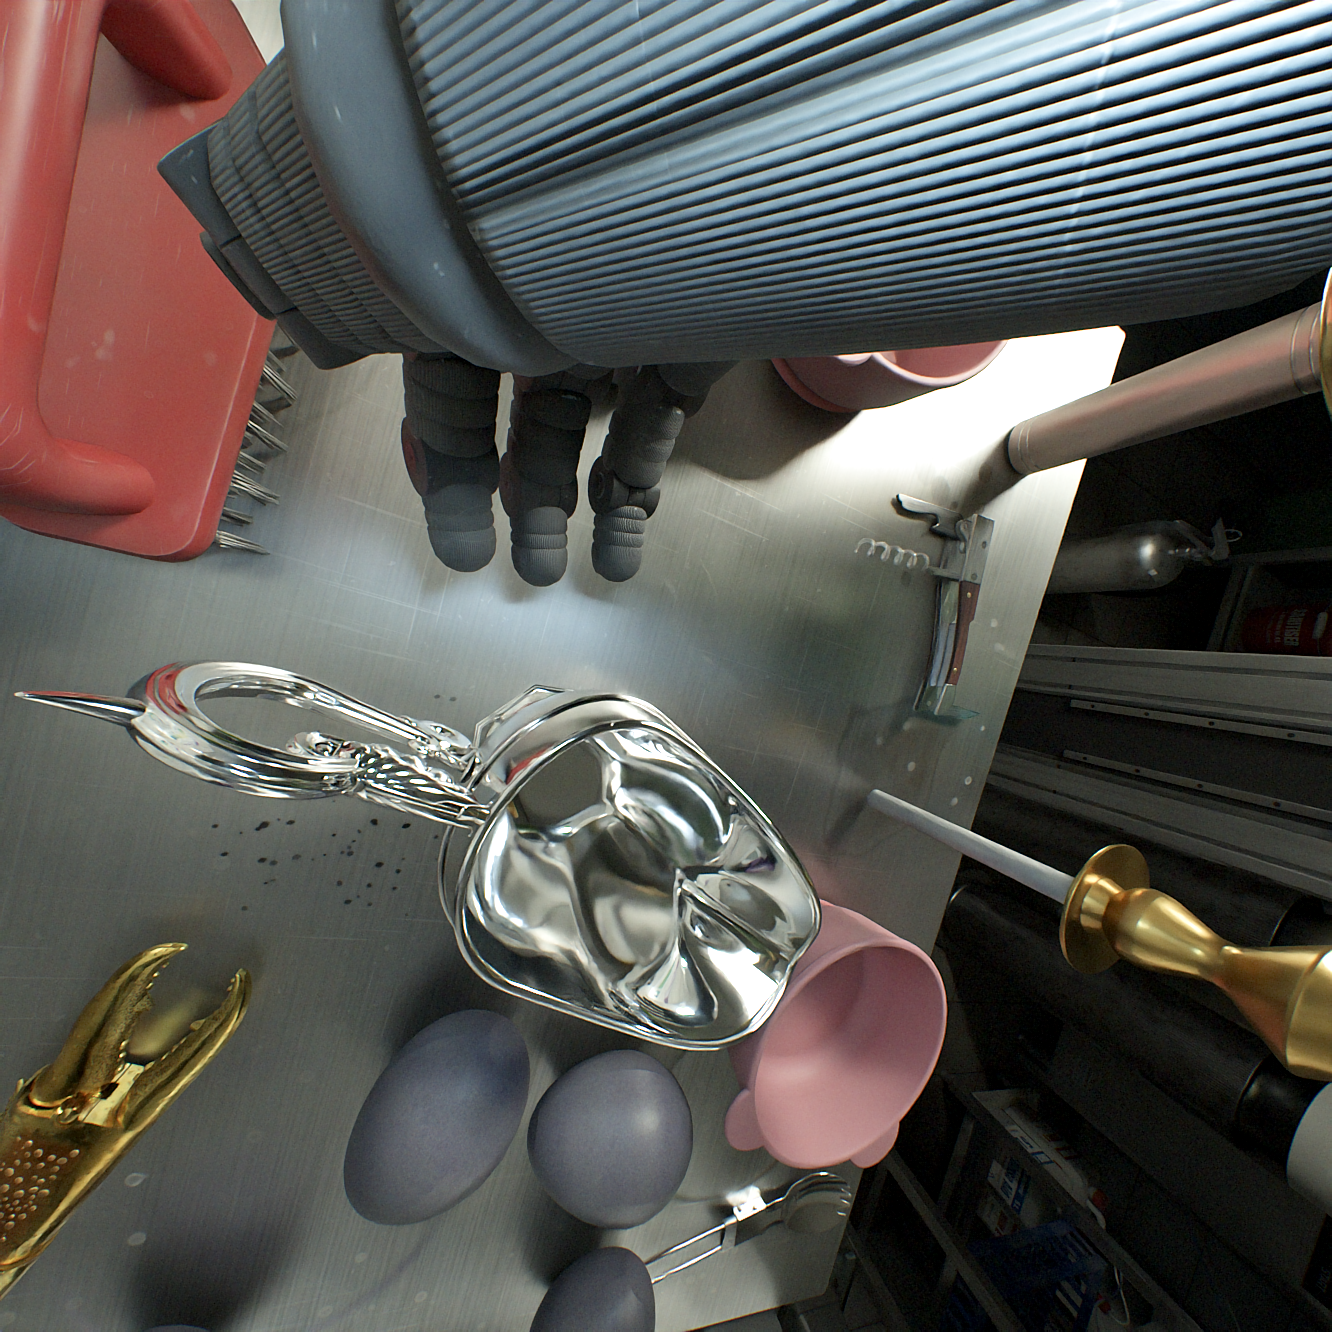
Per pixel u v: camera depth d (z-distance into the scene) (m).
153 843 0.167
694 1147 0.265
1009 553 0.290
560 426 0.092
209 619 0.164
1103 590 1.259
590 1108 0.196
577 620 0.207
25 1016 0.161
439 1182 0.155
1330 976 0.115
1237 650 1.654
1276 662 0.510
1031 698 0.750
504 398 0.187
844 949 0.209
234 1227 0.191
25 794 0.154
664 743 0.173
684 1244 0.261
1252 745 0.526
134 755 0.162
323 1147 0.199
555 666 0.206
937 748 0.290
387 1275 0.215
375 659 0.183
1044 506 0.295
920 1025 0.247
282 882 0.182
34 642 0.150
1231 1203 1.287
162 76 0.117
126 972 0.156
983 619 0.289
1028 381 0.278
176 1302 0.187
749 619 0.235
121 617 0.157
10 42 0.081
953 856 0.307
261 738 0.174
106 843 0.163
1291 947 0.126
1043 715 0.733
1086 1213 1.303
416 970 0.202
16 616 0.148
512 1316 0.239
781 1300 0.305
